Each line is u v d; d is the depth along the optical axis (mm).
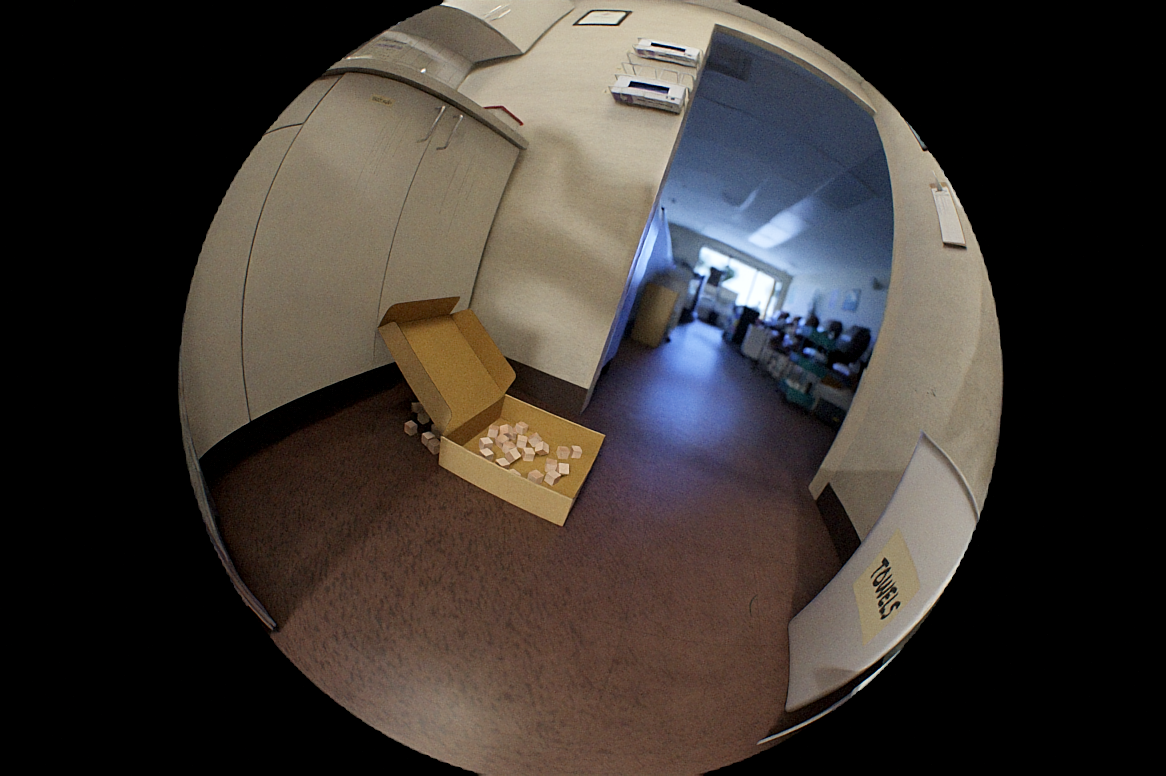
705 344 4393
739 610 491
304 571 253
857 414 945
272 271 311
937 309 457
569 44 718
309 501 393
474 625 355
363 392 806
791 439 1680
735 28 400
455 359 842
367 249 567
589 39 688
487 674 272
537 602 442
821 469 1082
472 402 810
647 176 889
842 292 5206
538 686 277
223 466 225
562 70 792
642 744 161
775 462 1289
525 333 1133
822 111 1107
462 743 94
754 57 870
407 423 732
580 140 896
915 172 301
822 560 668
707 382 2271
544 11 459
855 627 213
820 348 4485
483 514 597
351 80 140
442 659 267
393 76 249
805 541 759
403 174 541
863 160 1359
